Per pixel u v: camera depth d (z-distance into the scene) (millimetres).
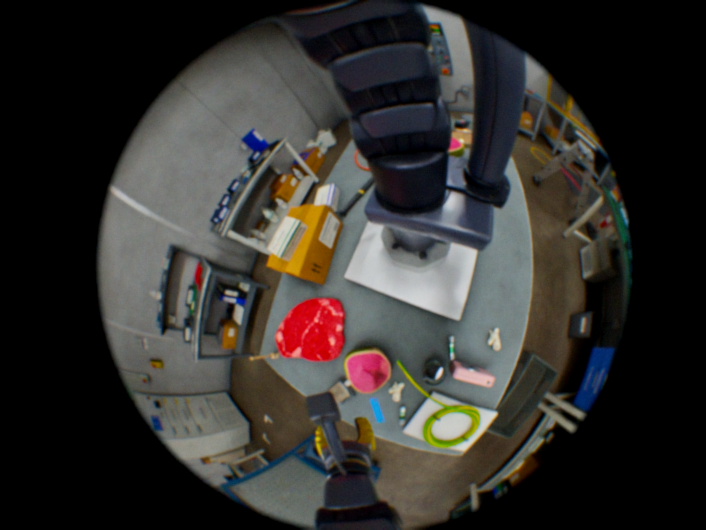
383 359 286
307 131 1946
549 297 644
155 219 539
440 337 297
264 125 1295
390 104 74
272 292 1580
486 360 240
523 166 949
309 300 420
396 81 52
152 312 557
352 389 315
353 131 109
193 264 1085
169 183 576
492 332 250
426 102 68
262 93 959
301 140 1932
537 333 624
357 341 357
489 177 131
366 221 451
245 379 1399
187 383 797
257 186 1621
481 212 152
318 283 445
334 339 361
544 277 703
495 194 143
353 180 528
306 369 378
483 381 190
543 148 821
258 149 1300
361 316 373
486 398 205
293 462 454
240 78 536
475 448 455
